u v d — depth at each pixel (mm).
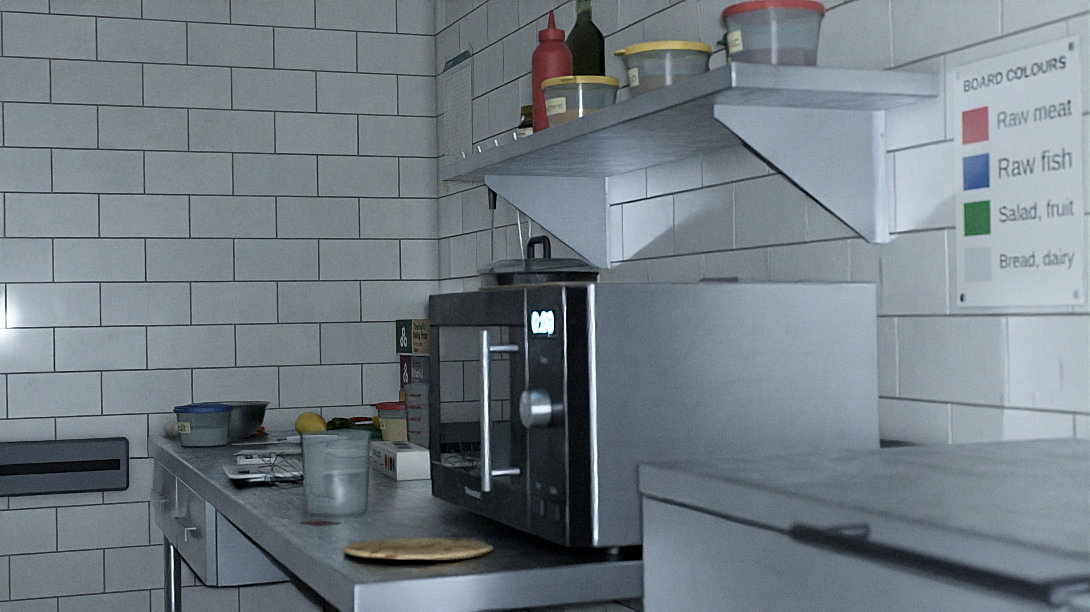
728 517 1097
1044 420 1487
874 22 1763
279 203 3365
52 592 3175
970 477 1077
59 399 3186
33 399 3166
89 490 3188
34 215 3172
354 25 3435
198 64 3303
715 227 2158
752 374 1560
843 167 1735
